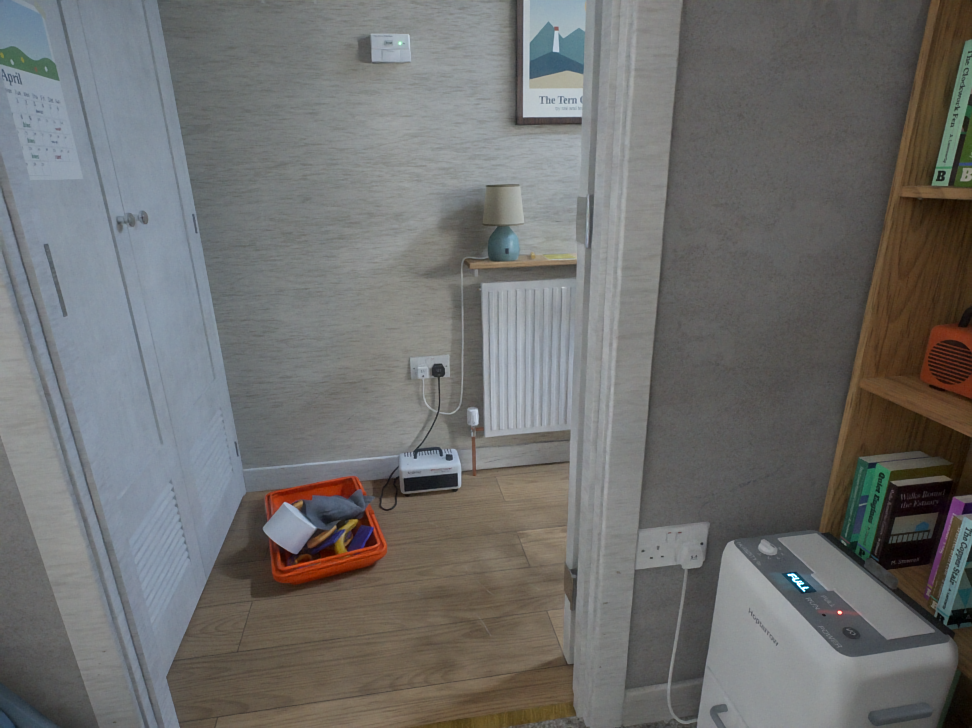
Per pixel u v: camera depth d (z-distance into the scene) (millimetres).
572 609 1301
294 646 1491
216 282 1963
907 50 874
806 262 966
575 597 1291
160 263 1571
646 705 1242
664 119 838
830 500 1106
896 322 991
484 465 2347
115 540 977
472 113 1911
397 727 1267
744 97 859
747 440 1069
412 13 1789
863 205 948
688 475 1074
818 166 913
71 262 1128
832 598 903
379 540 1787
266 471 2207
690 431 1043
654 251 903
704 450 1061
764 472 1100
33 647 981
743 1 815
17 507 895
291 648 1485
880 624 843
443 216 2007
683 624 1200
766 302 979
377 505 2116
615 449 1014
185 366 1700
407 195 1966
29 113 1025
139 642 1039
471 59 1857
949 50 848
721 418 1044
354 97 1842
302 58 1783
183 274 1742
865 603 884
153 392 1445
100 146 1267
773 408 1054
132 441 1327
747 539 1050
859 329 1026
